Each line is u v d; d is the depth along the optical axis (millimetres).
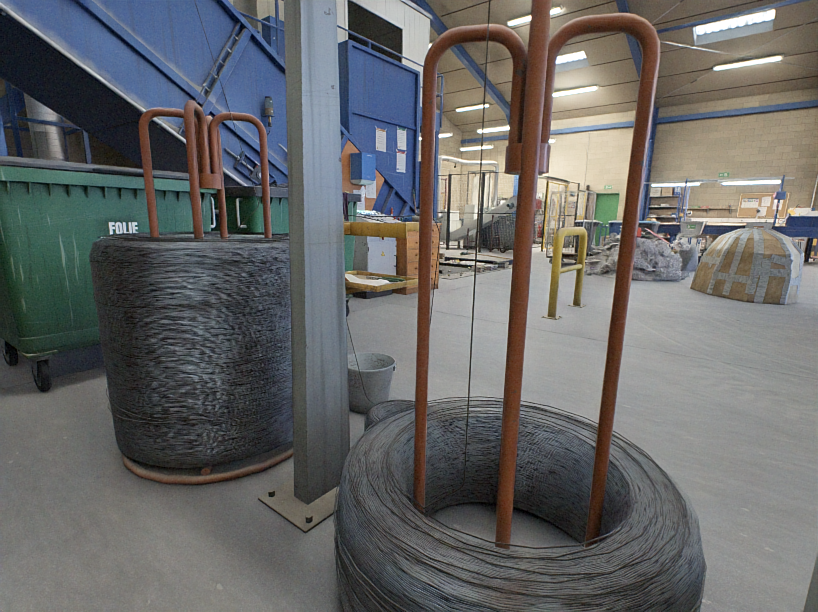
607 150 16572
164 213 2846
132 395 1633
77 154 9103
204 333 1572
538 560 843
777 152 13626
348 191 5751
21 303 2363
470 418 1452
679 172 15268
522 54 945
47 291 2435
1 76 4083
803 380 2982
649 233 10111
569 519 1332
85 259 2548
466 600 764
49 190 2348
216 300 1564
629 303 5619
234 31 4301
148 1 3740
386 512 963
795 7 10321
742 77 13033
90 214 2526
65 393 2549
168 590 1237
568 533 1386
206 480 1709
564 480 1335
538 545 1429
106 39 3549
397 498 1019
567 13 11778
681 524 941
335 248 1514
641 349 3622
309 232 1416
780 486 1779
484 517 1556
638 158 933
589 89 14788
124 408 1675
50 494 1645
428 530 916
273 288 1691
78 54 3423
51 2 3261
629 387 2793
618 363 1030
